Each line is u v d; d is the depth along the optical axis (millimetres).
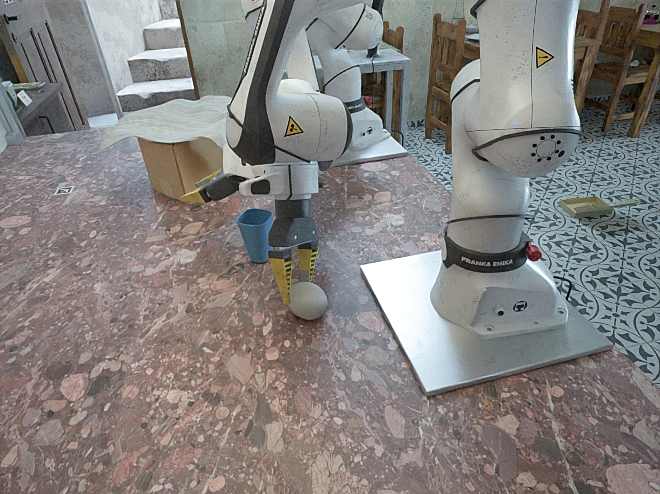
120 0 4078
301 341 732
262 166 823
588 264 2197
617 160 3167
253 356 710
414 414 610
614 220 2517
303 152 614
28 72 2524
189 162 1107
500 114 496
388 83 2966
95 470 564
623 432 574
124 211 1131
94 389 670
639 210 2594
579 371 657
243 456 571
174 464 566
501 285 676
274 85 548
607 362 668
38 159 1453
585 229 2455
